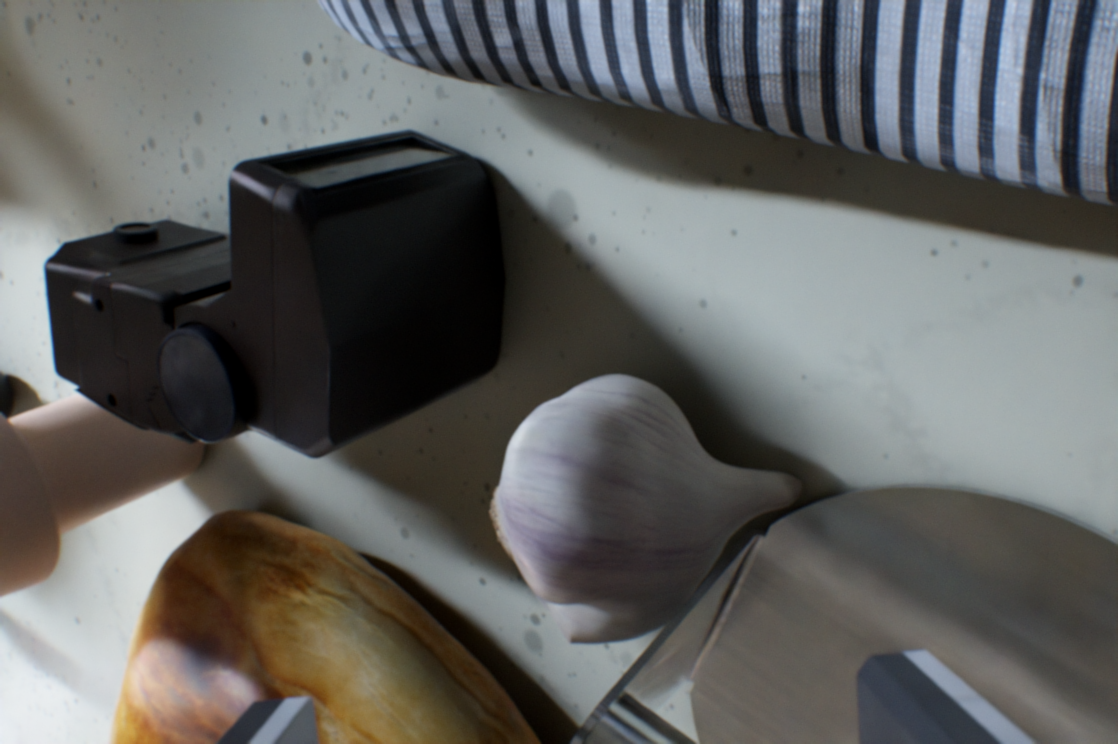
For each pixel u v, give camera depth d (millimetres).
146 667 375
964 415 229
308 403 246
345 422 249
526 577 227
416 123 287
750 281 247
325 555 335
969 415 228
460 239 269
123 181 365
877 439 241
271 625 326
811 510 254
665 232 256
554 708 325
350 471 344
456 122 280
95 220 380
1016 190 210
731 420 261
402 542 340
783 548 261
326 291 235
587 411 226
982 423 227
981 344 222
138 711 402
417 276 258
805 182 233
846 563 253
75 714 507
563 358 284
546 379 289
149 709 395
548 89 231
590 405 228
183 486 399
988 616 237
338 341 239
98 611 464
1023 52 173
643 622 241
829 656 263
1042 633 231
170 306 270
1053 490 223
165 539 417
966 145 188
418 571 340
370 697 308
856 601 254
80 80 362
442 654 316
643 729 220
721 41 195
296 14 299
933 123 188
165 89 339
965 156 190
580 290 274
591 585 223
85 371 299
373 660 311
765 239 242
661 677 254
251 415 260
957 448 232
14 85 384
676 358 264
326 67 299
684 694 295
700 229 250
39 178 392
